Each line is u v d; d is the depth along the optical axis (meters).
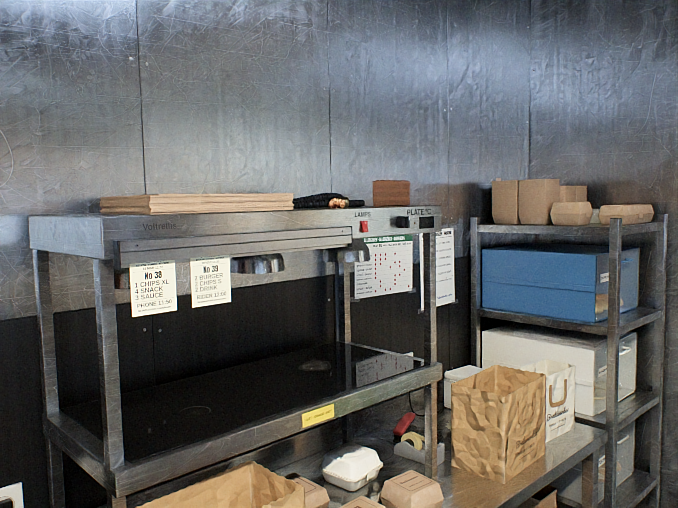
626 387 2.272
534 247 2.373
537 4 2.589
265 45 1.647
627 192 2.370
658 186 2.284
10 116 1.218
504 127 2.518
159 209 1.059
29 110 1.242
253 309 1.665
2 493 1.235
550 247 2.358
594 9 2.411
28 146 1.244
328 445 1.857
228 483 1.184
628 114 2.345
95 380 1.367
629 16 2.314
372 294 1.999
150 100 1.424
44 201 1.271
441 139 2.220
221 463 1.586
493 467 1.620
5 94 1.209
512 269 2.265
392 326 2.081
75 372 1.335
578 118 2.494
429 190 2.186
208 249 1.040
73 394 1.334
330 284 1.865
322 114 1.805
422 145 2.145
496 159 2.488
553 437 1.894
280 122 1.697
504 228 2.234
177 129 1.477
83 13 1.307
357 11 1.885
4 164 1.215
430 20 2.140
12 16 1.211
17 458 1.260
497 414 1.599
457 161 2.297
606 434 1.941
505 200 2.296
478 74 2.365
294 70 1.722
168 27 1.446
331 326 1.877
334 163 1.850
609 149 2.409
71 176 1.307
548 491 1.961
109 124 1.359
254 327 1.670
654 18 2.249
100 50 1.337
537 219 2.208
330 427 1.859
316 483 1.626
